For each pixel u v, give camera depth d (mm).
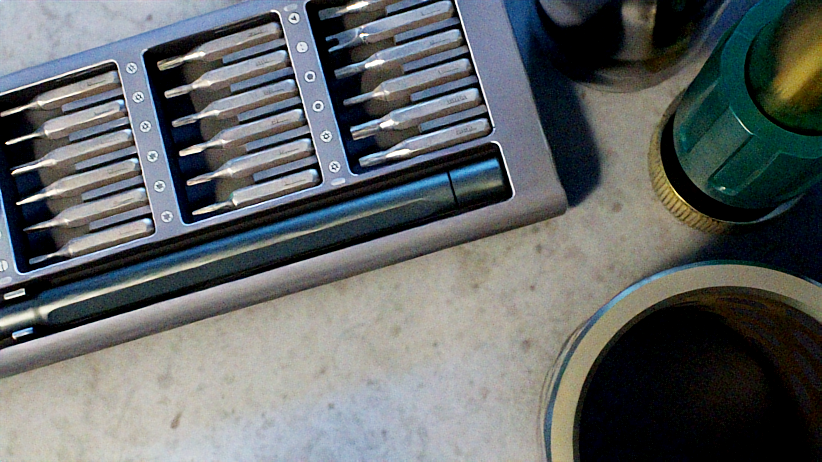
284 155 209
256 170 210
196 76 221
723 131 156
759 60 144
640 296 151
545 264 213
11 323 209
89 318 216
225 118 213
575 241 214
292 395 214
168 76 222
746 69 150
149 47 214
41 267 218
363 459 211
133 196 210
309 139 209
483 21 208
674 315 205
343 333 215
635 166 215
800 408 190
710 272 151
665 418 206
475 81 208
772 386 205
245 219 210
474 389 211
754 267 150
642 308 151
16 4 235
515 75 206
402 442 210
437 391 211
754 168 161
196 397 216
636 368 208
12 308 210
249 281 204
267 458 213
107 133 215
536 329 211
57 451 217
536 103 204
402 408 212
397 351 214
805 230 209
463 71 208
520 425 209
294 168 209
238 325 218
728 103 151
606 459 206
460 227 203
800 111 141
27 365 209
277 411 214
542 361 210
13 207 217
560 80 219
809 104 138
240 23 214
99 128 214
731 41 152
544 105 219
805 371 178
